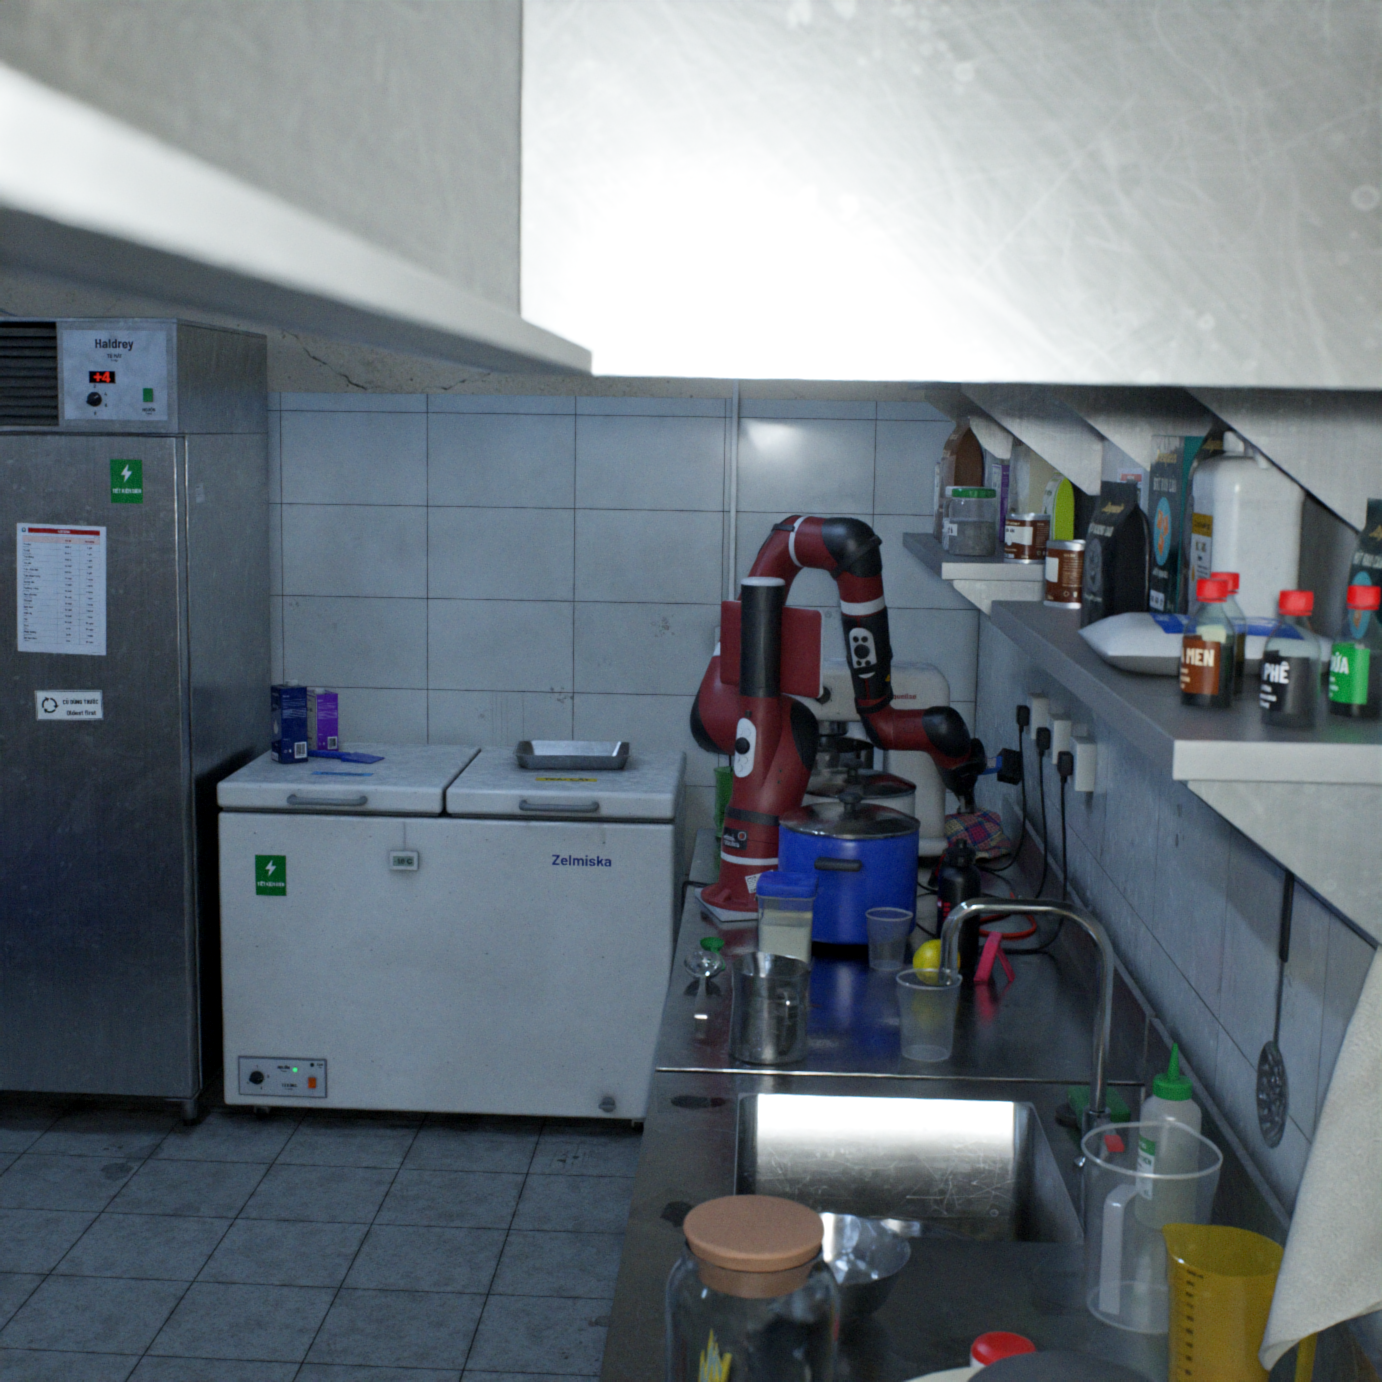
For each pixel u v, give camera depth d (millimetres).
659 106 786
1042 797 3438
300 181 424
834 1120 2481
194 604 4270
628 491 4877
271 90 397
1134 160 780
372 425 4885
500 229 738
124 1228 3879
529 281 799
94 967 4298
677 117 786
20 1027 4328
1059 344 792
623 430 4856
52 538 4160
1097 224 784
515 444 4874
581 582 4917
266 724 4918
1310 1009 1875
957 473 3498
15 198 190
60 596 4177
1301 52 770
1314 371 788
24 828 4259
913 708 3821
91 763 4229
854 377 798
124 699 4204
